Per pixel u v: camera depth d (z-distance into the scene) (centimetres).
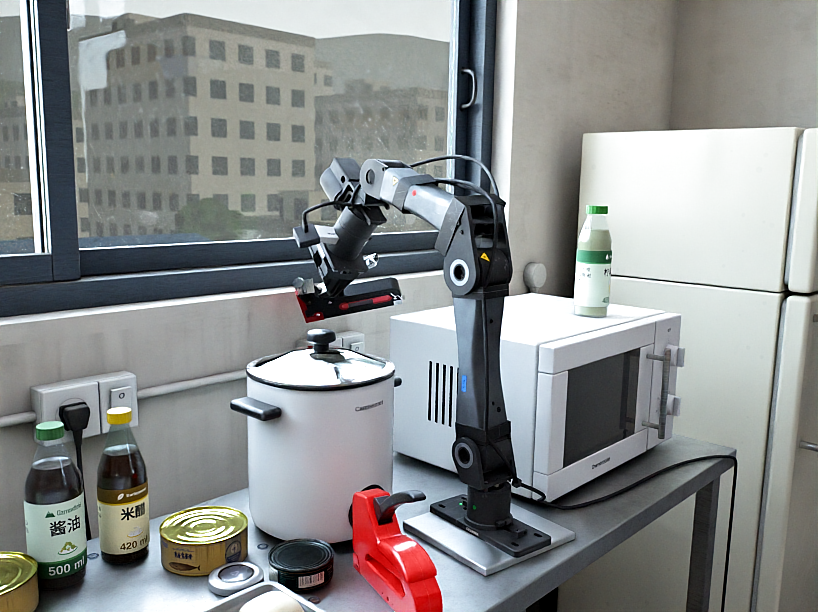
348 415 104.4
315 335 110.3
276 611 84.2
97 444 122.8
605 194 201.0
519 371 121.9
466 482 110.4
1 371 110.6
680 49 252.0
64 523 94.7
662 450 151.0
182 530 103.5
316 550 101.3
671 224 189.7
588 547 110.9
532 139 200.2
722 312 183.4
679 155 186.4
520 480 112.6
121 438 125.7
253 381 107.8
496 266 107.8
